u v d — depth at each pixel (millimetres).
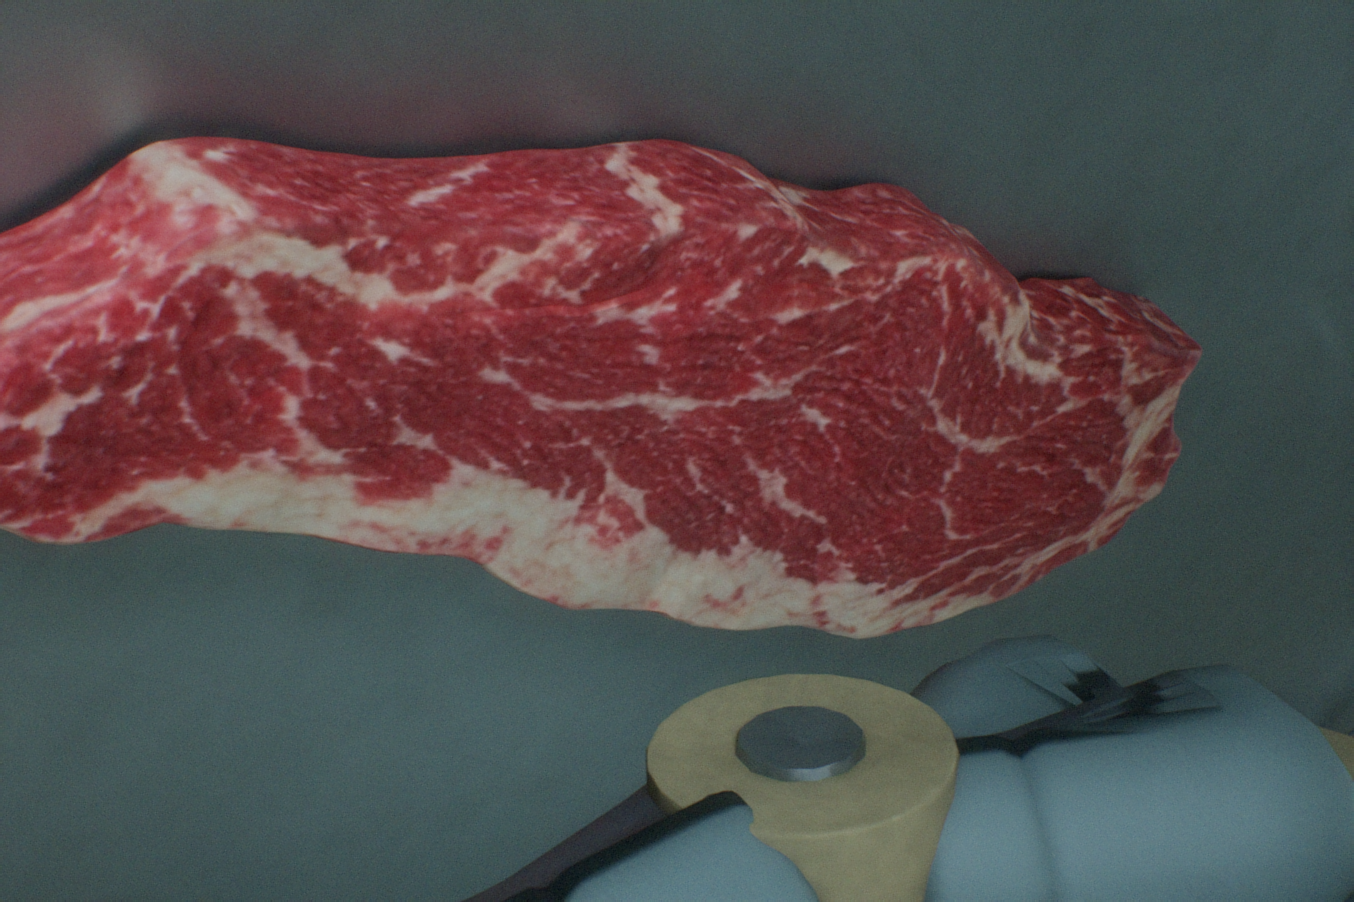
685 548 172
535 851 216
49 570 143
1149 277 207
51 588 144
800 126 157
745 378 156
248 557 154
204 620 156
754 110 152
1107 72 177
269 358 126
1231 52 186
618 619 193
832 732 88
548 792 209
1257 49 189
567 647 191
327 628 166
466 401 140
